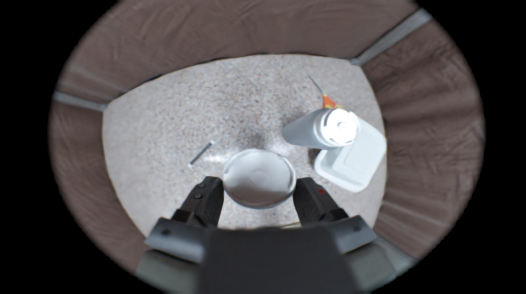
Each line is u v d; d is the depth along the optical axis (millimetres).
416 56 113
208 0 80
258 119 312
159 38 134
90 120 165
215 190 76
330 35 230
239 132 306
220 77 310
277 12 148
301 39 268
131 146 267
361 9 84
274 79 323
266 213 296
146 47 140
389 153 339
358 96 349
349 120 125
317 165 265
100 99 200
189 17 114
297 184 94
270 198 72
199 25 152
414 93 188
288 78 328
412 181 213
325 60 348
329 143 124
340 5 97
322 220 51
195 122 297
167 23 103
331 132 121
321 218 51
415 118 212
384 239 203
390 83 267
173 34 146
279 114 318
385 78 285
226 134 302
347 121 124
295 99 324
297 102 324
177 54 224
